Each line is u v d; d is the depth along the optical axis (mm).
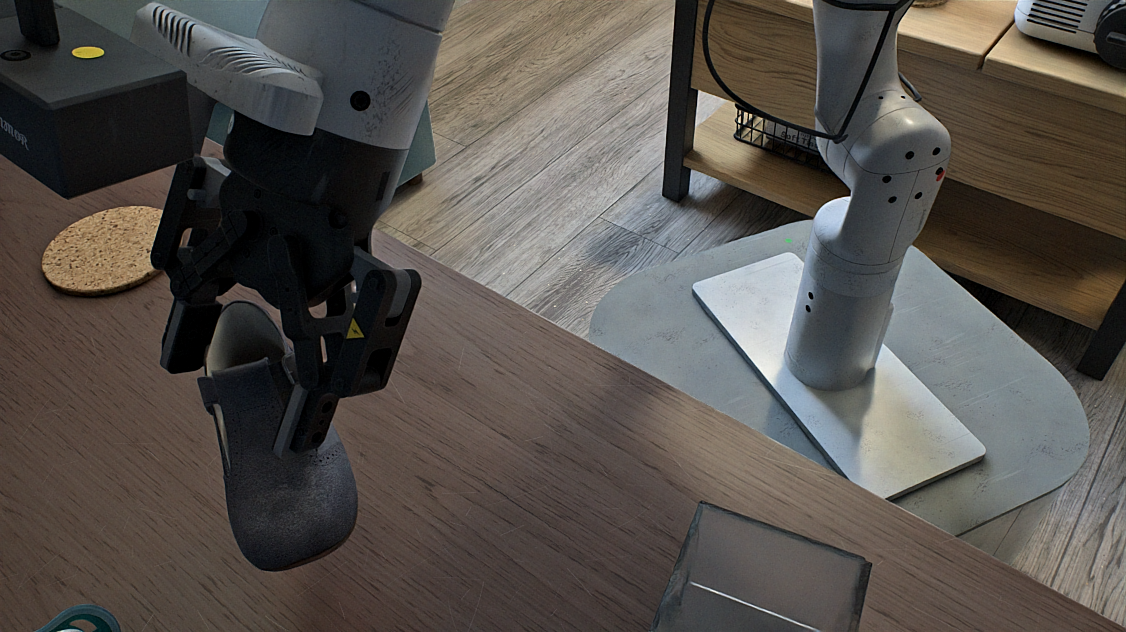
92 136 265
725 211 1690
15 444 542
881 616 451
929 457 898
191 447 537
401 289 374
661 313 1069
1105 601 1109
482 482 515
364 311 370
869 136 756
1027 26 1180
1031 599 456
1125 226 1213
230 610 460
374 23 347
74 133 260
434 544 486
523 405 556
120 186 733
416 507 503
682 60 1510
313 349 385
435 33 370
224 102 314
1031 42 1203
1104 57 1107
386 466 524
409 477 518
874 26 690
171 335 429
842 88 773
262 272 398
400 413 553
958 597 457
